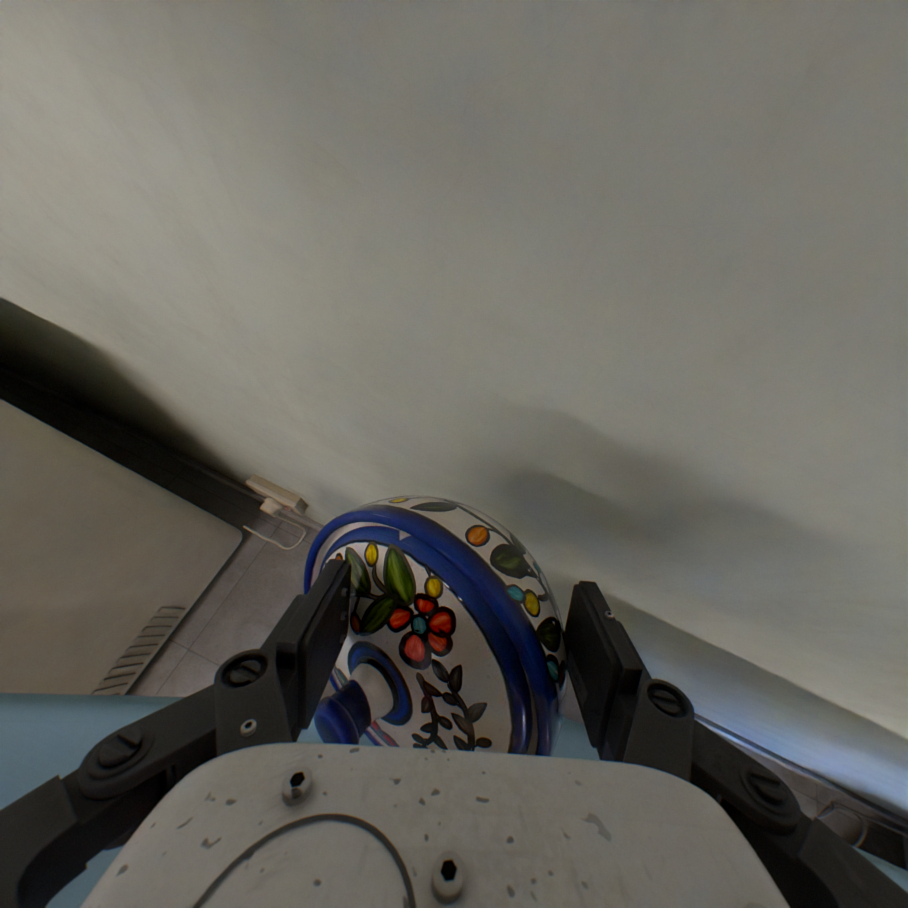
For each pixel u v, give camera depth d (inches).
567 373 6.38
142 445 43.00
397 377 8.81
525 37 3.27
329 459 17.25
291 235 6.44
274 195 5.88
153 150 6.17
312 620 4.02
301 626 3.86
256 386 13.34
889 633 8.99
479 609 4.57
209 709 3.25
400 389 9.22
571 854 2.15
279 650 3.66
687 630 15.73
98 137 6.45
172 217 7.41
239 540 38.53
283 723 3.00
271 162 5.40
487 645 4.51
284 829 2.12
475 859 2.07
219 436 23.69
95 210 8.36
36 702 7.55
